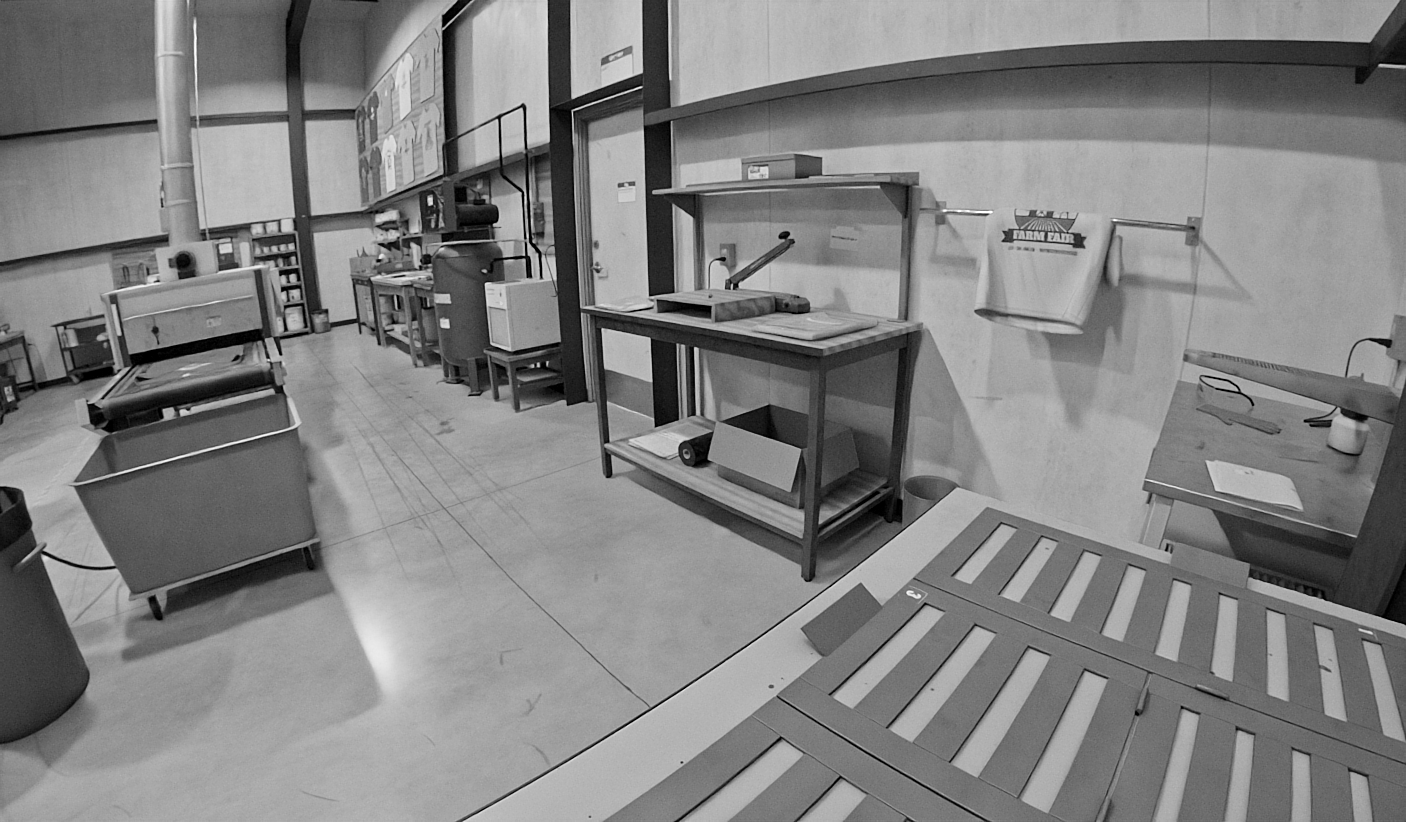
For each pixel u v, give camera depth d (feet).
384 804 3.667
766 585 6.832
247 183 22.999
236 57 20.806
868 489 7.816
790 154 7.238
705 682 1.570
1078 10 4.928
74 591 5.469
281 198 24.428
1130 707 1.301
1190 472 3.024
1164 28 4.372
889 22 6.552
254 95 22.018
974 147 6.282
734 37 8.393
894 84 6.778
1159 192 4.926
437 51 15.573
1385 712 1.032
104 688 4.090
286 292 24.829
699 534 8.025
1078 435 6.187
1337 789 0.871
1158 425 5.468
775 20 7.767
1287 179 3.961
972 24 5.820
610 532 8.075
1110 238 5.089
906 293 7.335
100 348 19.389
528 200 12.635
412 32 19.070
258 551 6.139
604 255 12.618
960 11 5.866
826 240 8.189
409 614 6.082
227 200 22.495
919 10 6.220
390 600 6.305
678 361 11.270
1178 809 0.980
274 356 7.638
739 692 1.529
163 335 7.932
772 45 7.935
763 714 1.432
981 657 1.584
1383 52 2.526
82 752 3.308
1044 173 5.773
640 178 11.137
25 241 15.922
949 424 7.445
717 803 1.175
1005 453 6.934
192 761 3.605
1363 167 3.407
